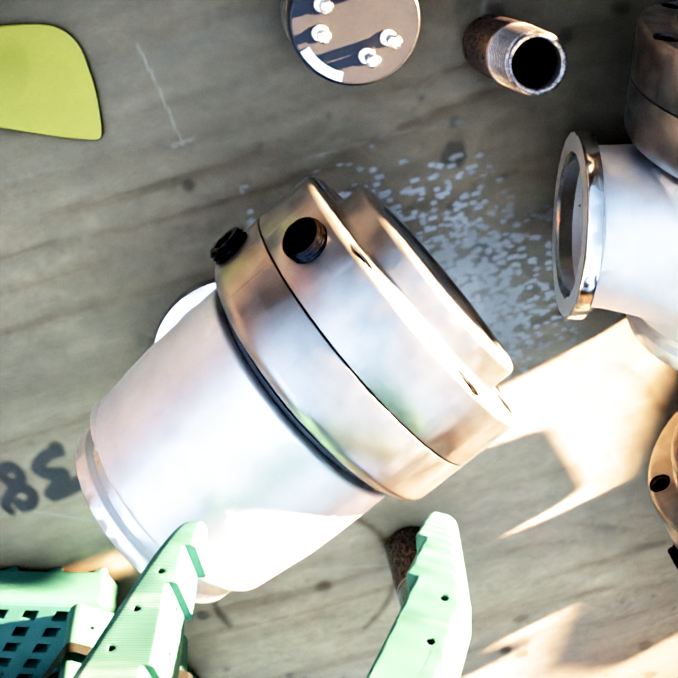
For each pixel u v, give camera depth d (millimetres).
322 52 204
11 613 287
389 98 247
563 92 251
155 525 201
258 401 192
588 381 294
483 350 194
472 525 314
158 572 177
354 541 311
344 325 181
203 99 242
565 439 303
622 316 285
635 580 336
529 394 293
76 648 248
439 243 267
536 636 342
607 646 350
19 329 264
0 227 250
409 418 186
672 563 335
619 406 300
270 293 188
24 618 289
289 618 323
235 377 194
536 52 225
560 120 255
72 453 284
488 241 269
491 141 256
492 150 257
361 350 181
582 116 255
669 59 195
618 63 249
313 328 183
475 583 326
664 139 204
